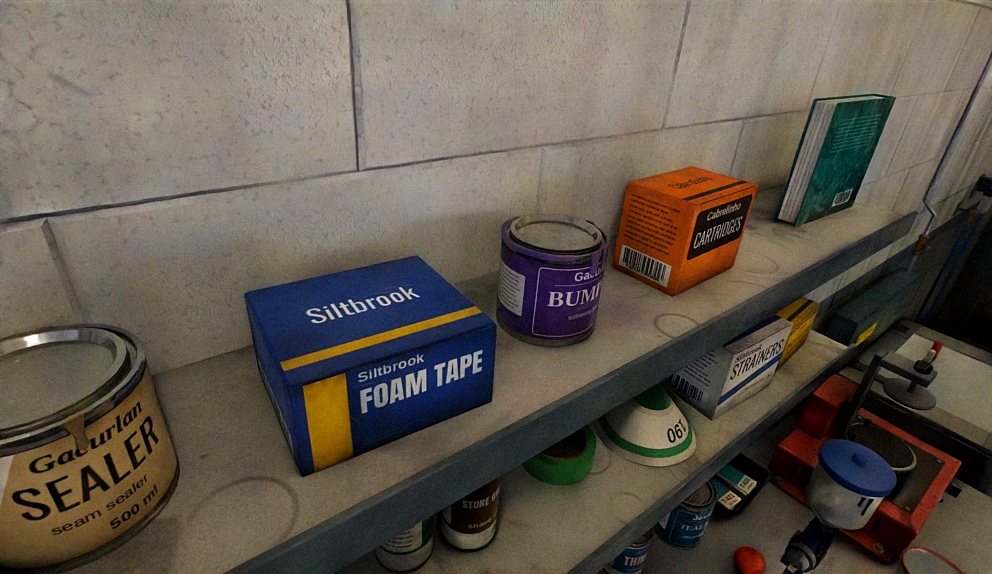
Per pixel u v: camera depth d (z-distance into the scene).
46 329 0.306
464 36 0.467
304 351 0.334
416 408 0.368
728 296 0.593
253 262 0.433
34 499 0.250
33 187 0.325
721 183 0.607
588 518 0.643
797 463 1.234
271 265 0.444
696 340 0.508
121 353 0.287
